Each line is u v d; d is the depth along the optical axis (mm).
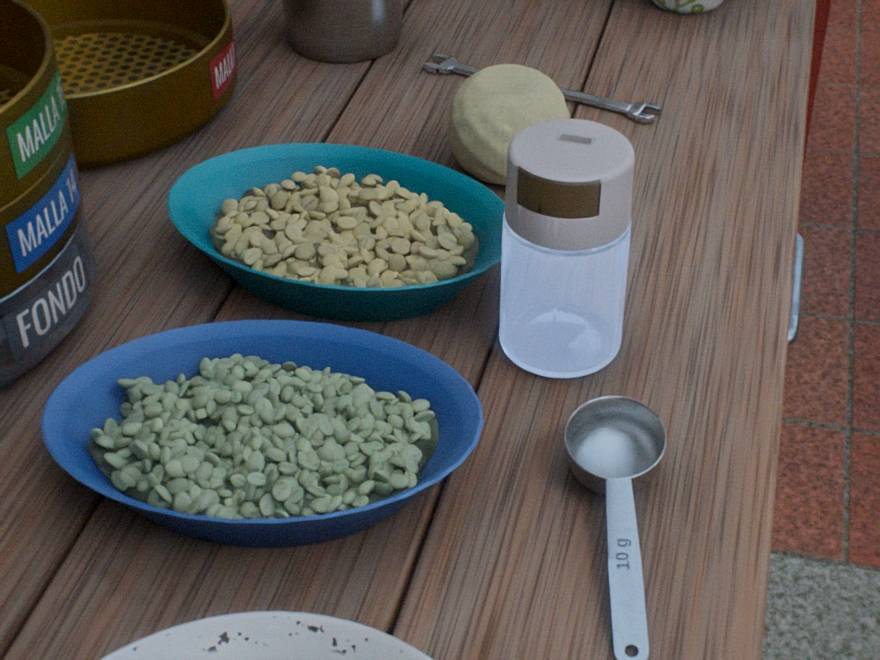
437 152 844
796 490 1831
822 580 1704
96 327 709
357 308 693
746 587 564
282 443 593
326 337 648
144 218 789
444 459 589
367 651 476
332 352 648
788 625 1649
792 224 775
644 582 567
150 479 580
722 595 561
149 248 765
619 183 611
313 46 933
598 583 567
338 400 618
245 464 583
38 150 633
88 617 558
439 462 592
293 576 573
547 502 605
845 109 2640
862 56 2815
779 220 778
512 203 628
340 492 576
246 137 861
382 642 472
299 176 767
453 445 593
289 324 651
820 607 1670
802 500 1816
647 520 595
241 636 482
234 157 773
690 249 757
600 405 616
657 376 672
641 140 851
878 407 1958
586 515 598
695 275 738
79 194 690
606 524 594
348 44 927
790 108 880
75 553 585
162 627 553
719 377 670
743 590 563
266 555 583
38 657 542
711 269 742
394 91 907
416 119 877
